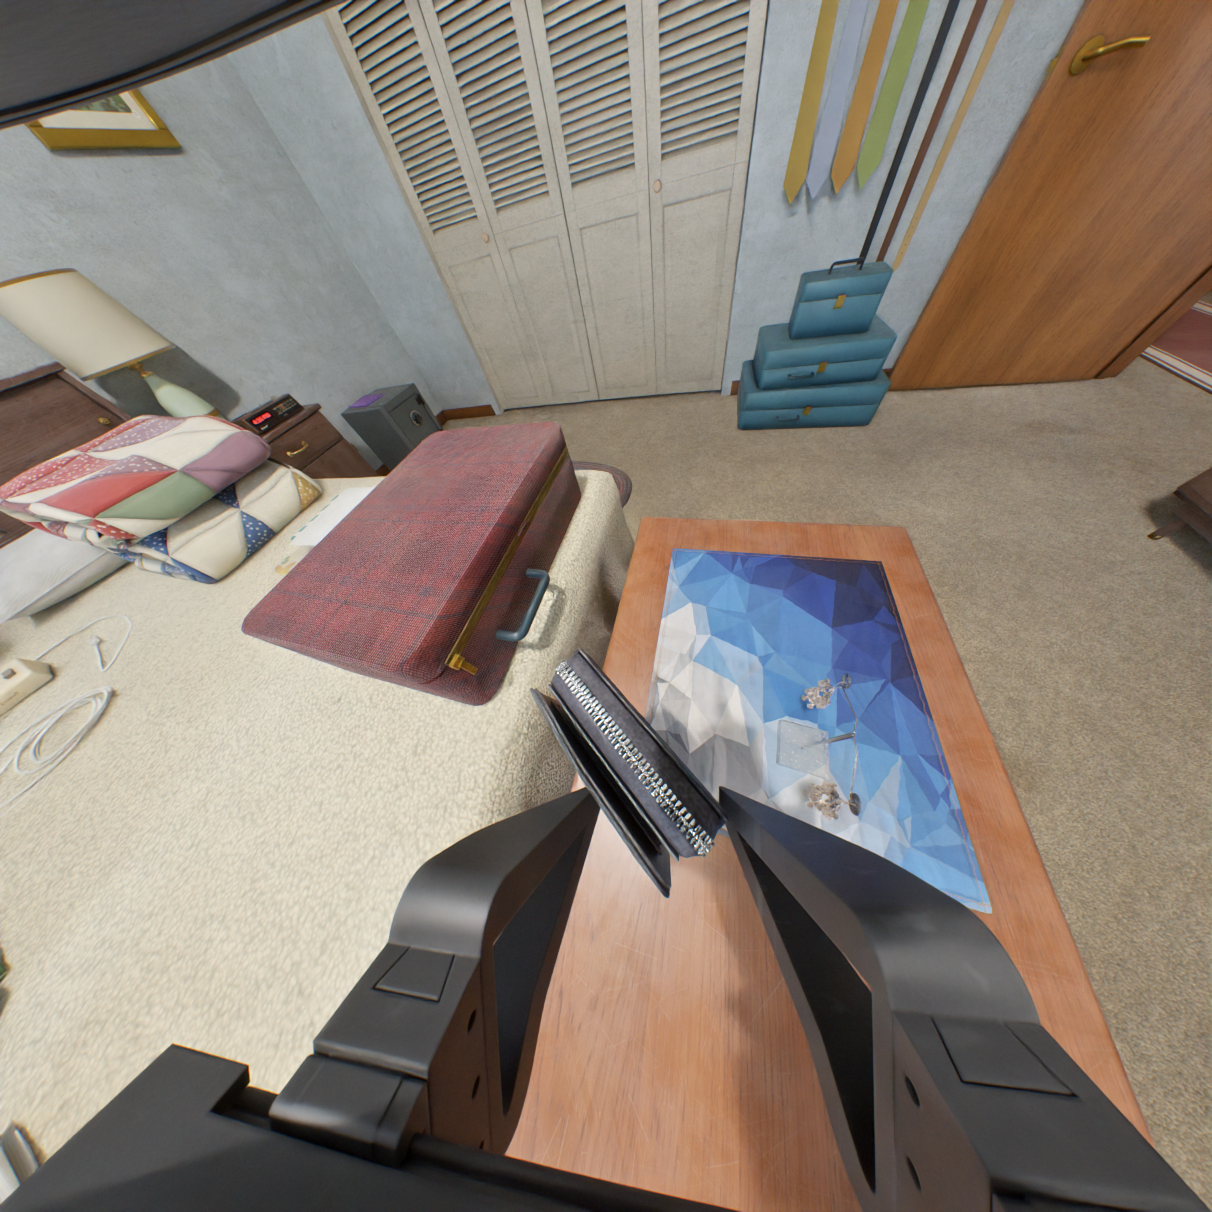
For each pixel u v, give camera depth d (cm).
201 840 34.6
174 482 59.1
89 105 96.0
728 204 130.0
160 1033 25.6
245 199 133.4
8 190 87.1
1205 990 46.0
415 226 157.3
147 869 33.8
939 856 25.9
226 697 46.9
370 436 188.5
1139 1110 17.8
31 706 55.4
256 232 138.1
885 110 97.8
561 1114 21.8
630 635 44.7
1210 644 71.7
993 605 87.5
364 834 31.8
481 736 36.1
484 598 34.1
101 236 102.3
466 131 128.8
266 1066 23.2
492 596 35.7
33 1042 26.1
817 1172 18.7
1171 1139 40.0
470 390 231.4
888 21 86.0
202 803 37.4
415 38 112.3
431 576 32.0
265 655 50.6
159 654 56.0
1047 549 94.1
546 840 7.2
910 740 31.1
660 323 171.6
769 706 35.6
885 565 43.5
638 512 141.0
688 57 103.9
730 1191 18.9
